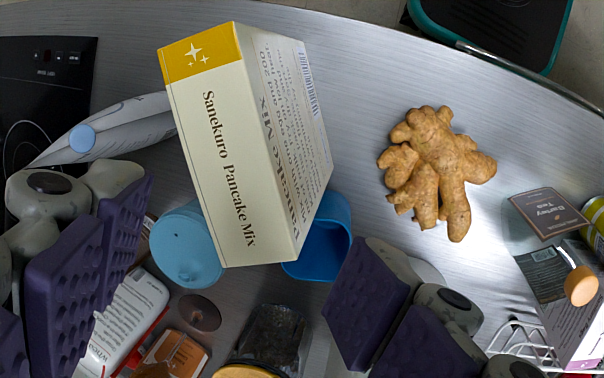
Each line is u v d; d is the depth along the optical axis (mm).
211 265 339
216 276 342
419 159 353
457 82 337
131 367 521
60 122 449
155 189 455
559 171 339
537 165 344
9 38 419
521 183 356
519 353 432
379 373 57
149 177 70
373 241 81
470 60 325
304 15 346
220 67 183
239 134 194
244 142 195
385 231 410
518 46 792
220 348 534
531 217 295
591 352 268
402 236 408
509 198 350
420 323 53
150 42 387
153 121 336
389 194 370
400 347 56
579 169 331
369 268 73
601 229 286
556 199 303
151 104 342
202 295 500
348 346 71
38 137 469
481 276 404
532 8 738
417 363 50
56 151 235
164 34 380
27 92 446
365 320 68
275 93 226
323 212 329
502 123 340
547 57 777
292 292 465
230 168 201
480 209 377
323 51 356
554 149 333
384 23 1070
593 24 857
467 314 57
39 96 442
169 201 456
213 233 219
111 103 425
